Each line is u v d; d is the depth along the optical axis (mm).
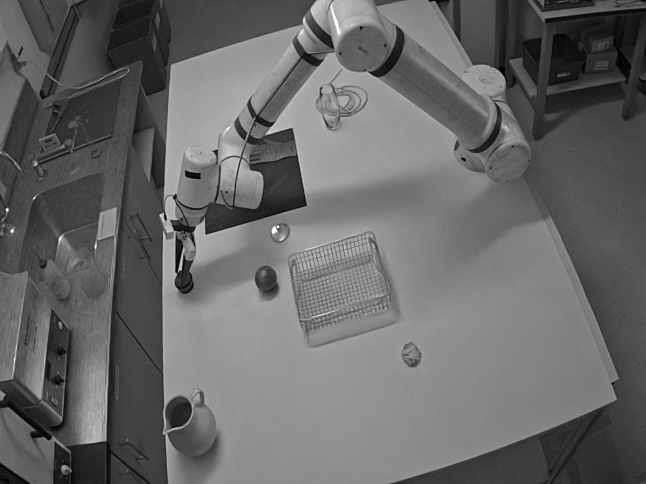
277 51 2442
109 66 3927
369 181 1915
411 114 2068
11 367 1351
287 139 2099
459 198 1810
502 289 1595
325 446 1429
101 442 1521
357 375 1529
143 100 2780
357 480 1362
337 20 1279
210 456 1460
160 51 4058
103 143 2303
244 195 1608
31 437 1287
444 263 1682
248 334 1661
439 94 1418
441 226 1760
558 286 1563
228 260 1828
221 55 2507
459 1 2883
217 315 1716
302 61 1483
